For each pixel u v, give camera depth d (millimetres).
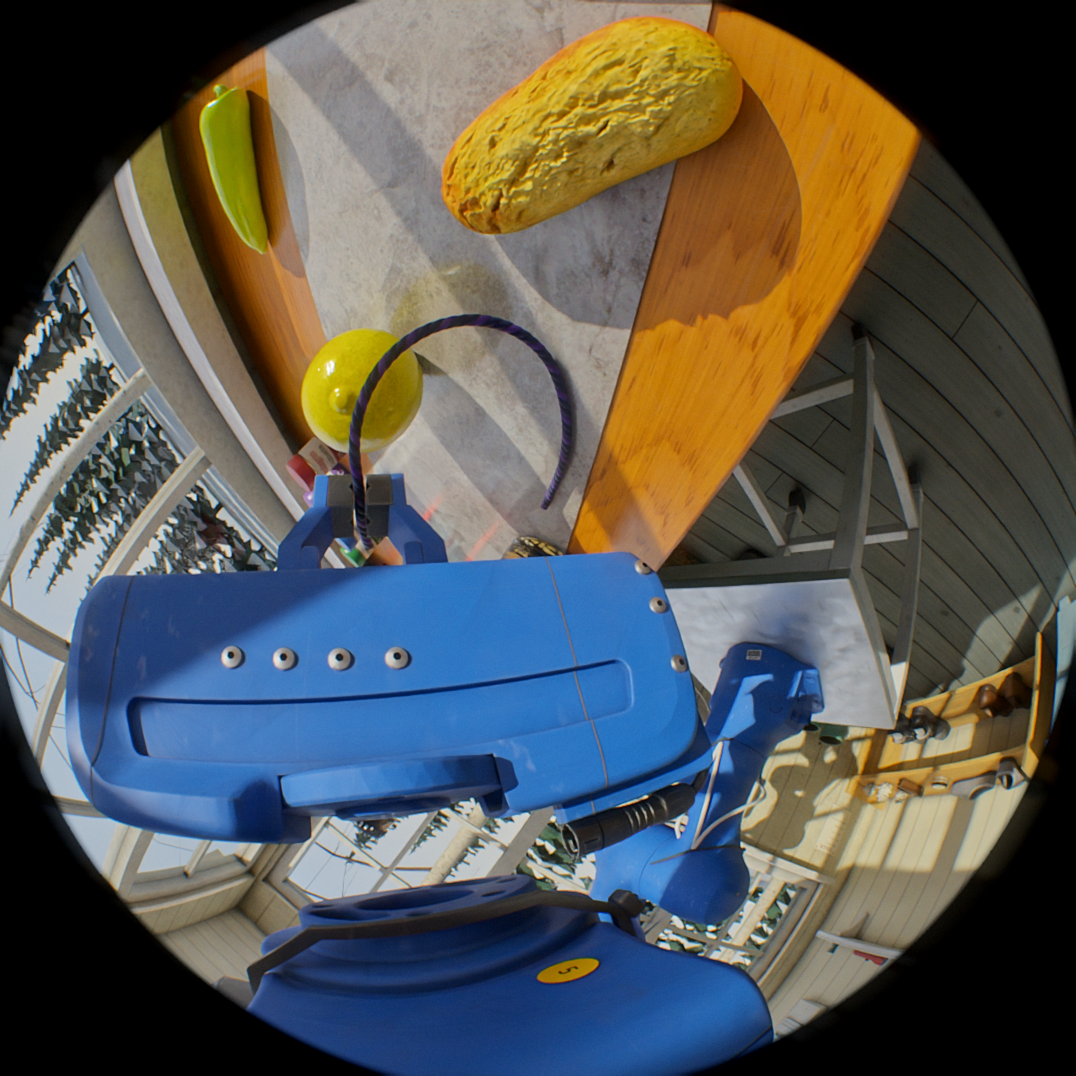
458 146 87
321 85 88
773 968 951
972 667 949
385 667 103
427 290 166
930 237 391
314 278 200
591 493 217
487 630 118
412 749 94
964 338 470
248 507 547
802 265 81
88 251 146
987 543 689
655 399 149
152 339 277
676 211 90
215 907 780
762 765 499
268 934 920
